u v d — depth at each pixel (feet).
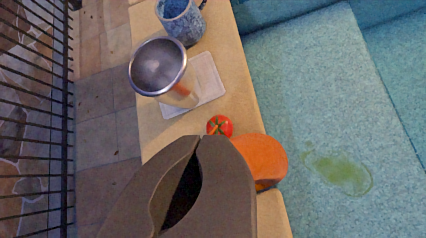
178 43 1.189
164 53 1.394
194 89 1.391
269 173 1.071
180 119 1.687
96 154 5.504
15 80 7.133
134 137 5.287
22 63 7.226
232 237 0.255
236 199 0.299
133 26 2.054
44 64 6.896
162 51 1.370
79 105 6.038
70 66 6.508
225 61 1.687
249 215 0.276
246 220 0.271
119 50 6.081
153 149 1.696
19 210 5.832
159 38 1.241
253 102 1.555
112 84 5.878
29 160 6.143
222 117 1.454
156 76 1.510
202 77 1.699
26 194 4.220
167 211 0.379
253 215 0.277
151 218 0.292
